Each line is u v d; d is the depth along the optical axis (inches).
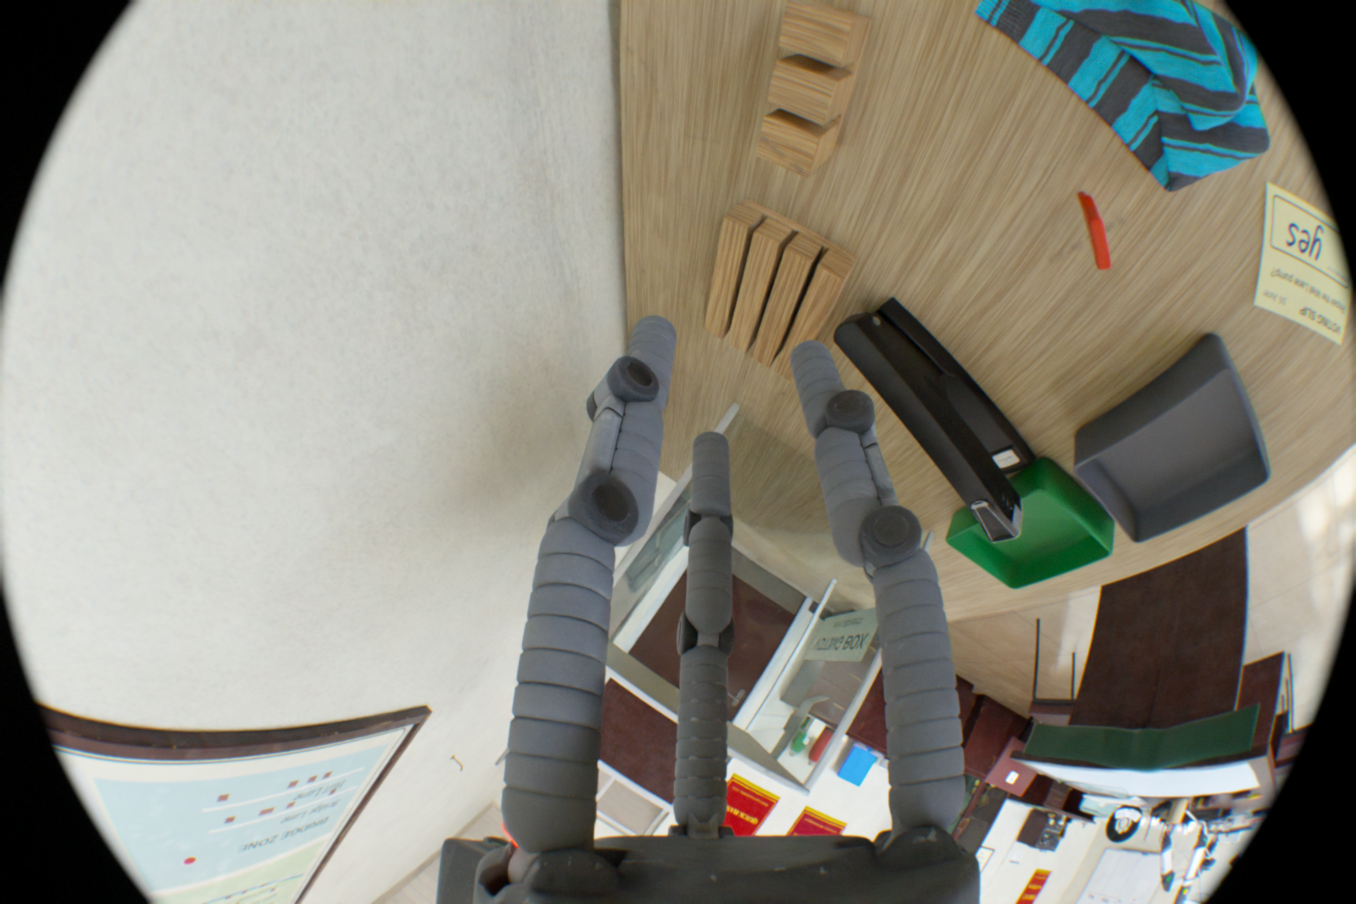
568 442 21.09
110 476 2.44
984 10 3.29
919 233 7.83
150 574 3.59
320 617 9.83
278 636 8.13
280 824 8.43
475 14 5.01
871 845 2.16
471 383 12.23
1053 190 4.99
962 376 9.42
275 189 4.10
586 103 9.25
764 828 98.78
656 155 10.40
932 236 7.66
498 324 11.91
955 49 4.31
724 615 5.14
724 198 10.39
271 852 7.45
